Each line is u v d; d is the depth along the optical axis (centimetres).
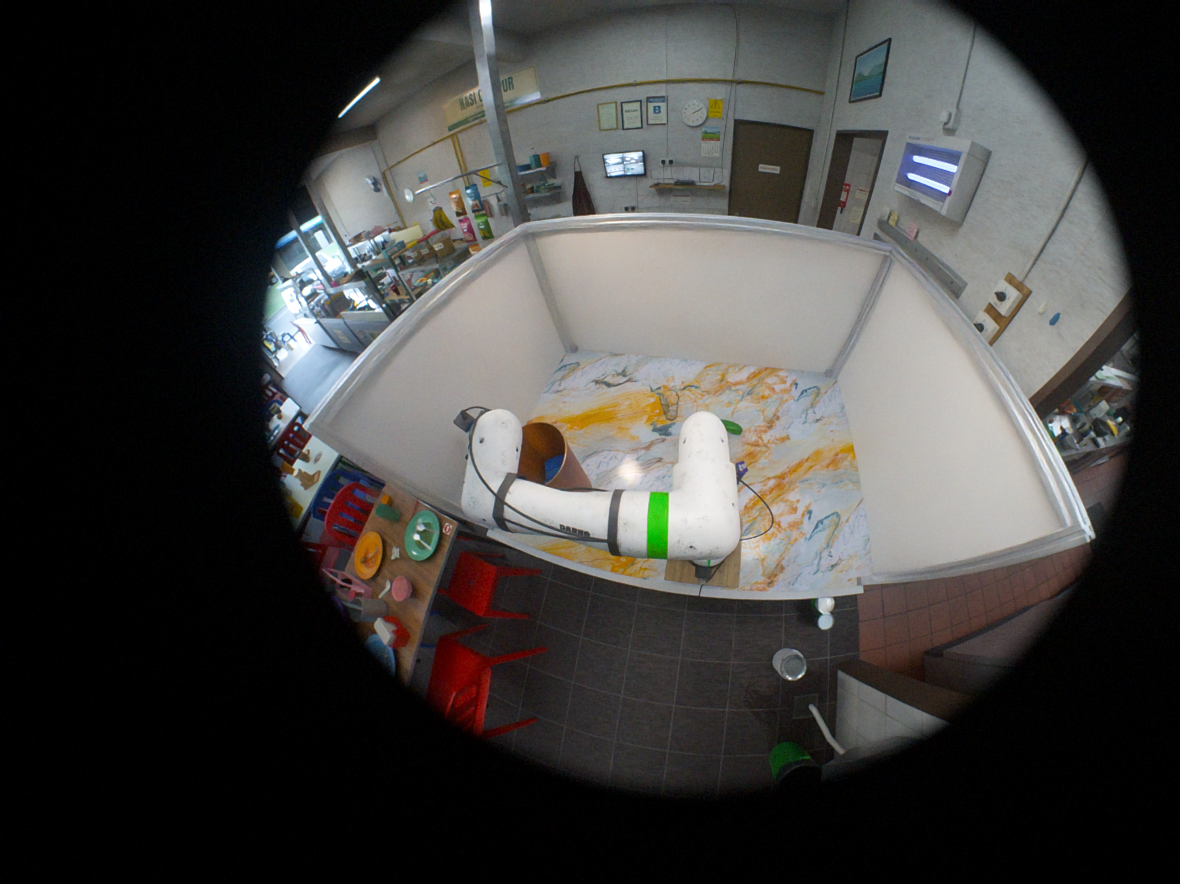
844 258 100.0
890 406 92.3
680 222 95.4
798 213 283.3
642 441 119.5
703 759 54.3
